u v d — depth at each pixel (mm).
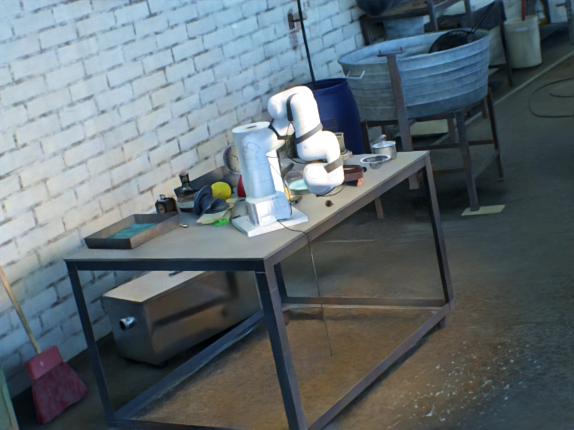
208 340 5159
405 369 4452
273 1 6890
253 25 6690
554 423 3814
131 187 5688
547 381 4117
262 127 4157
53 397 4671
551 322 4606
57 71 5274
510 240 5647
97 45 5527
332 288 5491
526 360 4316
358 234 6227
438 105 6104
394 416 4091
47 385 4665
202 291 5061
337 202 4123
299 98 3759
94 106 5483
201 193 4277
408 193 6803
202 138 6215
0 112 4965
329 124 6707
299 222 3965
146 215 4337
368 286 5420
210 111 6288
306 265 5897
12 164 5008
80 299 4153
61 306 5228
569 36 10862
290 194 4359
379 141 7986
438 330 4754
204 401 4535
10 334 4958
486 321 4745
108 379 4950
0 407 4274
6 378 4929
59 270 5228
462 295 5075
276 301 3736
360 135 6836
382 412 4140
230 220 4174
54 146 5235
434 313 4725
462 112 6087
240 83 6549
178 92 6050
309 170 3813
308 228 3887
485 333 4630
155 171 5854
